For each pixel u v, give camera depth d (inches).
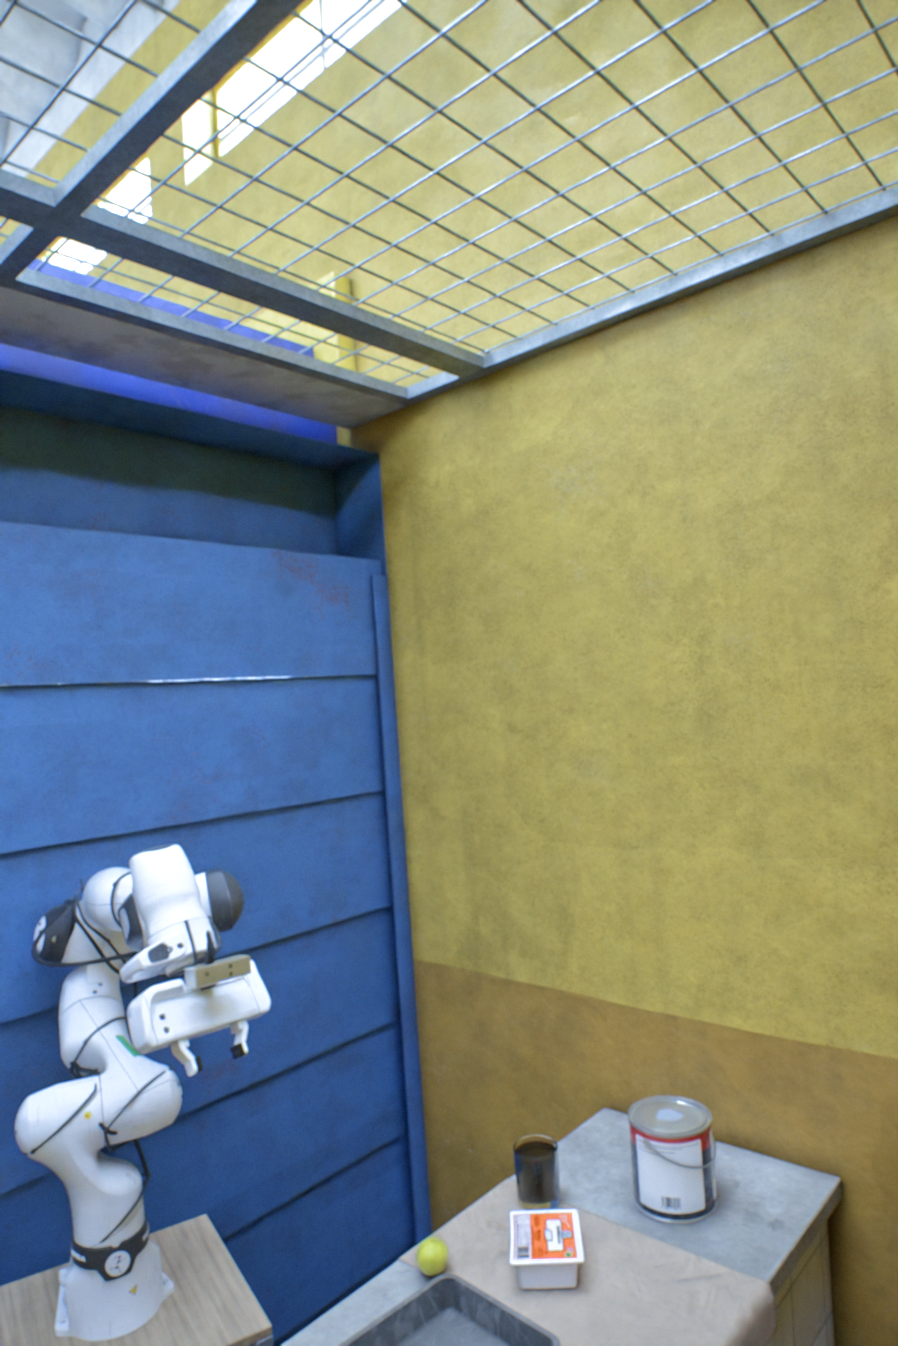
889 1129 59.67
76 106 140.53
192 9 116.44
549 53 76.92
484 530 83.39
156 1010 43.91
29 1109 51.95
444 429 86.60
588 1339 47.70
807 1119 63.56
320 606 85.93
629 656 72.99
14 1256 61.45
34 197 49.87
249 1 37.22
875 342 59.24
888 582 59.11
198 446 85.01
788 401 63.43
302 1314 80.03
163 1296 54.97
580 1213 59.80
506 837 82.41
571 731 77.13
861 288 59.74
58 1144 51.58
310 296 65.45
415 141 88.42
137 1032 43.31
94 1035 56.99
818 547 62.25
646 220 70.87
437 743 88.22
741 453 65.96
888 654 59.22
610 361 73.53
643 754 72.29
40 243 54.55
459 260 84.75
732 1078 67.51
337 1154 84.17
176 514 82.65
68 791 66.16
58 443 74.43
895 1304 59.48
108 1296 52.04
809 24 61.49
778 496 64.12
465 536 85.04
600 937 75.53
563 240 76.45
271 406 87.28
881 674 59.55
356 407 89.36
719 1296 50.37
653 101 70.11
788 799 64.14
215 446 86.04
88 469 76.33
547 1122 79.84
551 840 78.87
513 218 58.00
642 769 72.39
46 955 59.95
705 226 67.41
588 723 75.90
